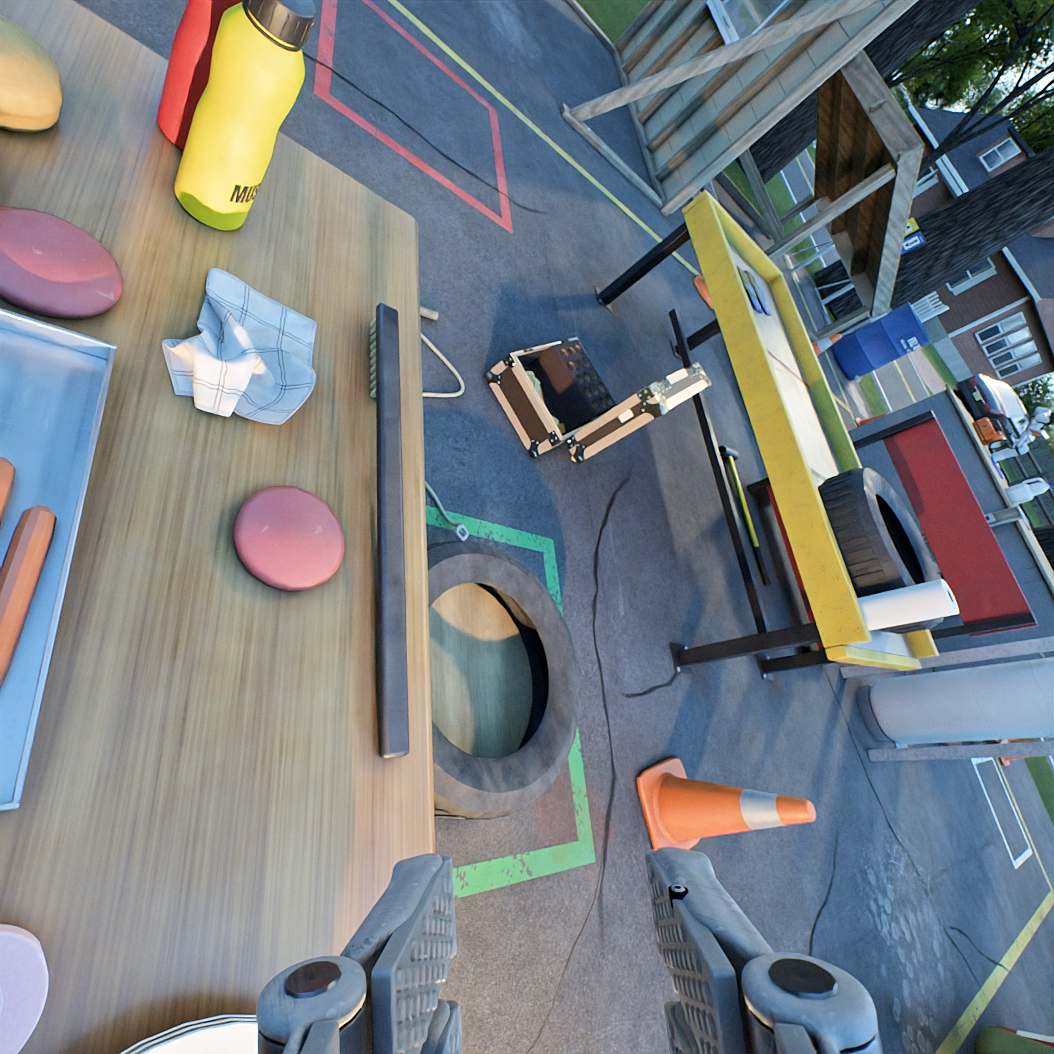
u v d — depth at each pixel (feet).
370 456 1.936
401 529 1.797
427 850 1.547
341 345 2.041
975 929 10.148
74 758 1.138
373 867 1.438
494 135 9.337
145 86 1.896
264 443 1.687
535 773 4.084
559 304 8.597
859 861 8.232
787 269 23.420
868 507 6.004
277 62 1.448
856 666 10.360
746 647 6.396
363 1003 0.267
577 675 4.791
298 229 2.118
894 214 15.628
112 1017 1.038
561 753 4.314
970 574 8.009
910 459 8.894
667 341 11.048
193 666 1.340
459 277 7.070
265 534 1.526
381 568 1.713
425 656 1.780
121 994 1.056
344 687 1.566
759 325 8.271
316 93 6.541
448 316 6.609
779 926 6.401
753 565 9.720
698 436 10.269
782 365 8.274
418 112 7.955
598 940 4.709
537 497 6.430
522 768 4.050
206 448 1.563
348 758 1.500
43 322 1.340
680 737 6.508
